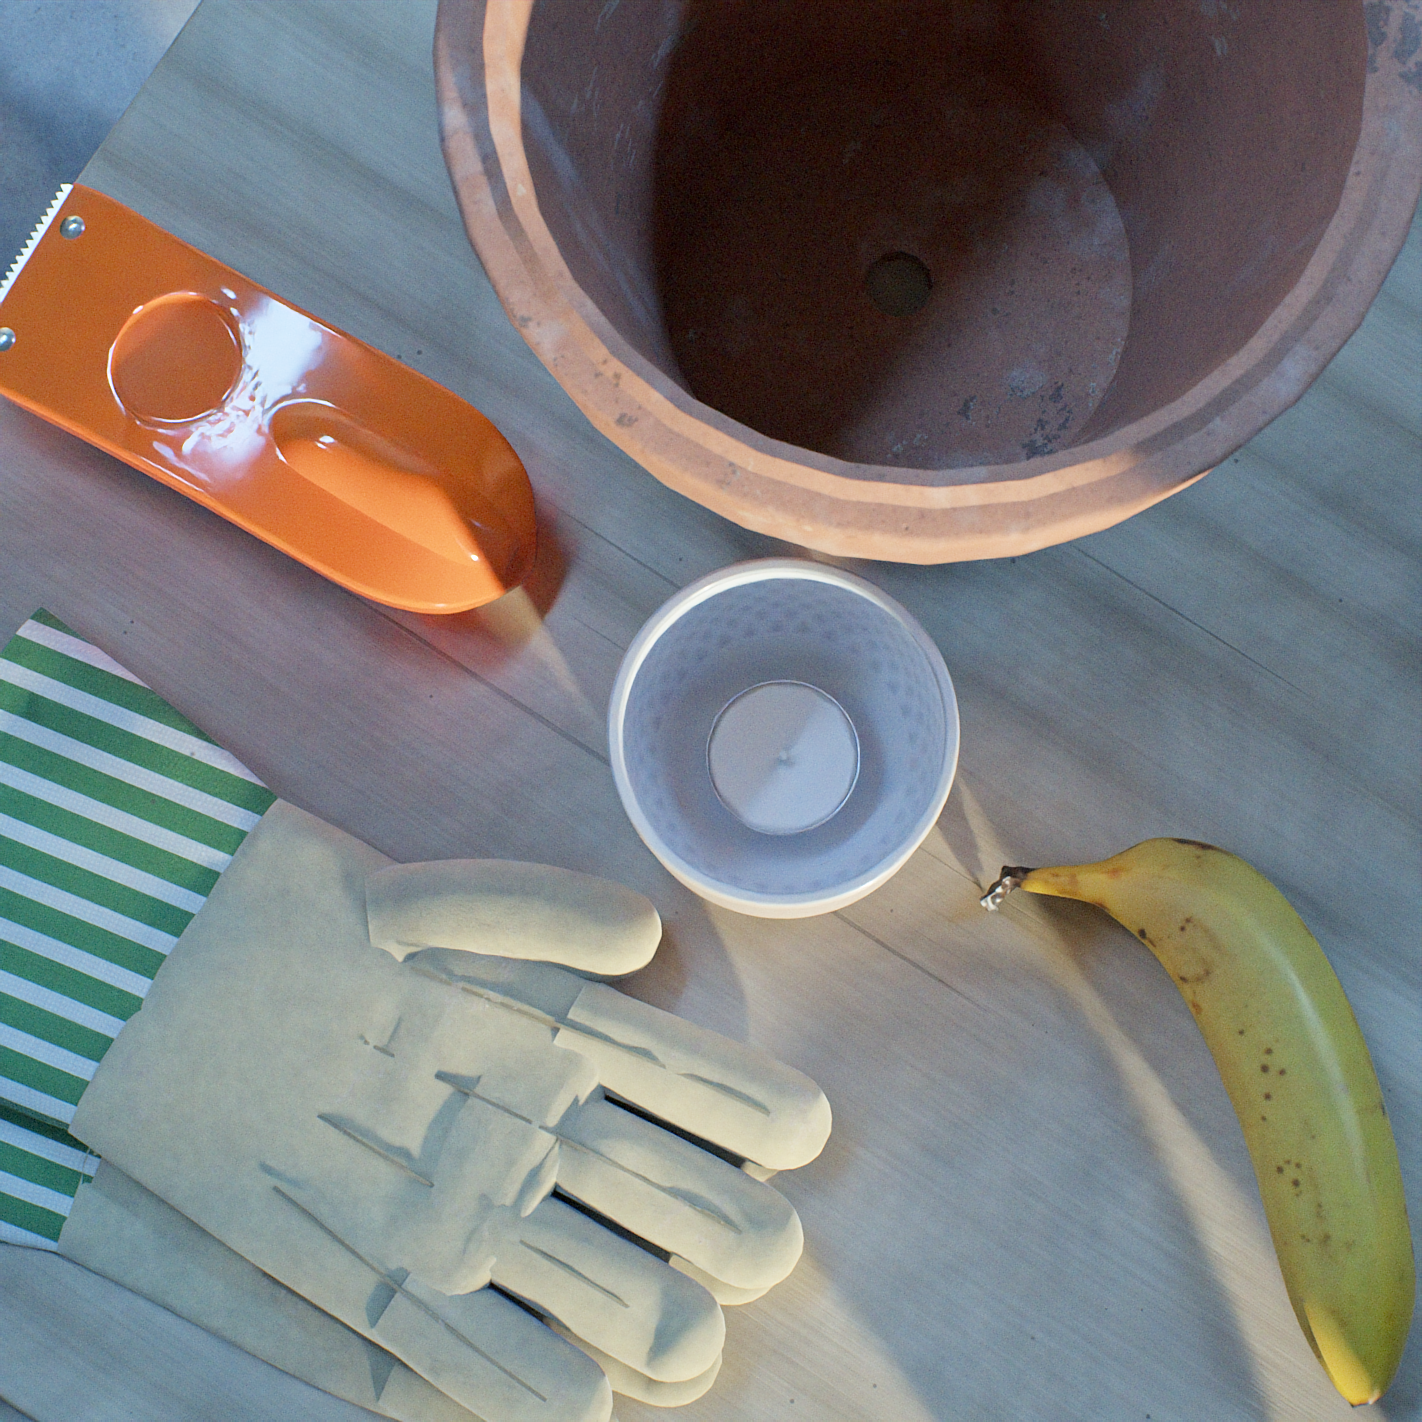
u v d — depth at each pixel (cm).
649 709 67.7
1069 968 70.0
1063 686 70.8
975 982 70.0
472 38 53.9
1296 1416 68.6
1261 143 60.3
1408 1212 69.1
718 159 71.7
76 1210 69.5
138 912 68.4
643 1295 66.9
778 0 67.4
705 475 52.9
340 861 68.5
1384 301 71.7
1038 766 70.6
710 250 71.5
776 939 70.2
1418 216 71.9
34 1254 69.8
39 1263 69.7
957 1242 69.3
